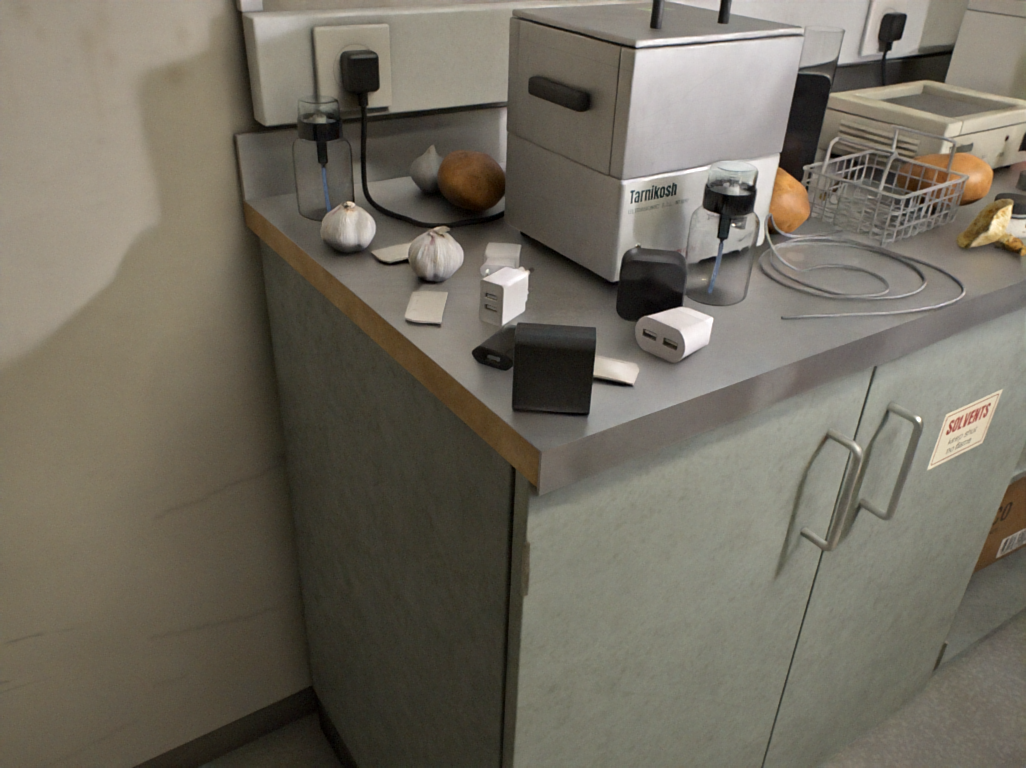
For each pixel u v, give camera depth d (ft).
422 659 2.927
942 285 2.774
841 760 4.567
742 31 2.456
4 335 2.962
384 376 2.550
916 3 4.627
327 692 4.196
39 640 3.557
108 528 3.503
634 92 2.319
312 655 4.256
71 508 3.376
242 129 3.097
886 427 2.921
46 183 2.828
